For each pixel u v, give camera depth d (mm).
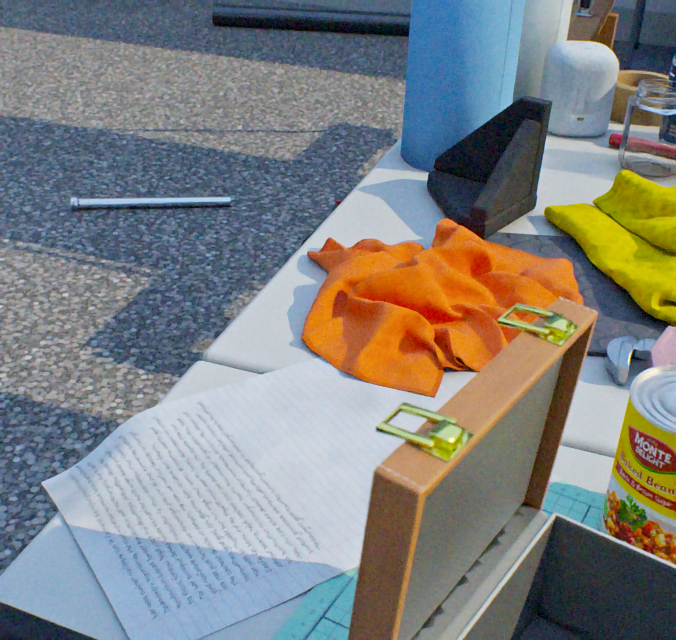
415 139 1113
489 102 1073
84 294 2351
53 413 1922
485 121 1082
